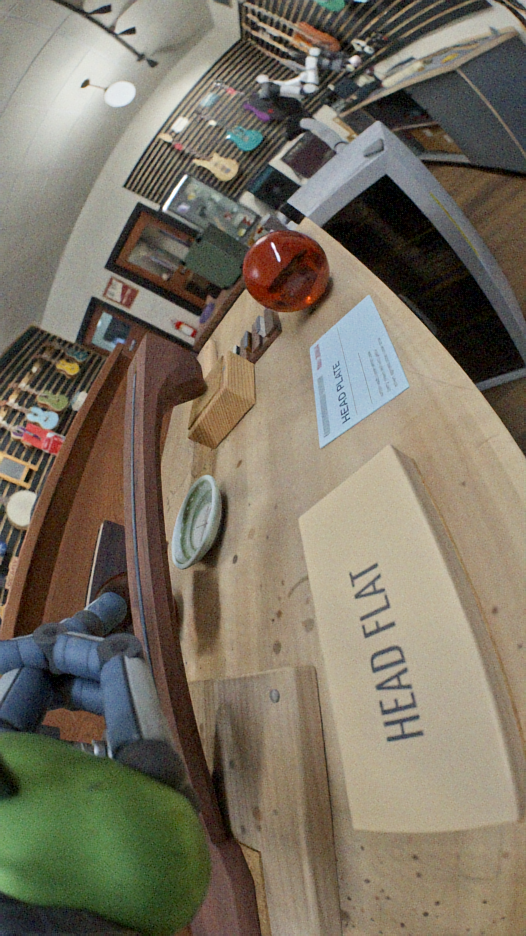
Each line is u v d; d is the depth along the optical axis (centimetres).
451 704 8.1
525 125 65.1
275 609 20.3
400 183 47.8
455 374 15.3
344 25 78.5
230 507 30.7
